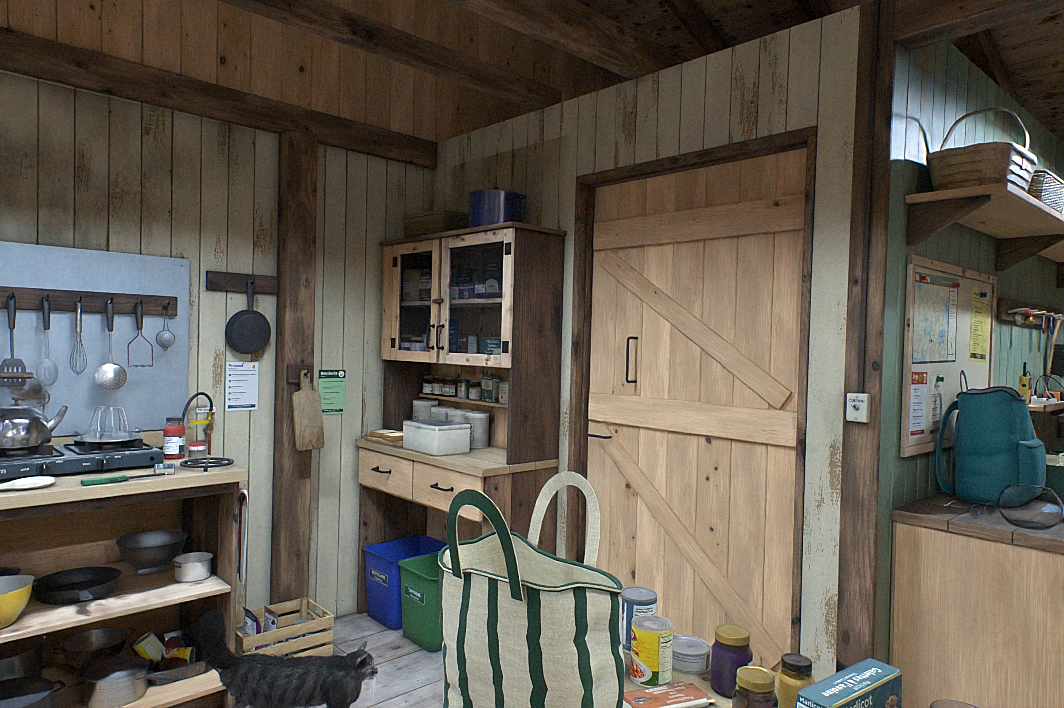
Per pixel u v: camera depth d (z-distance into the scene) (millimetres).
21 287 2597
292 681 2401
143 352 2888
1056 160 3499
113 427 2825
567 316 3091
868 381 2160
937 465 2412
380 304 3640
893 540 2240
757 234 2522
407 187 3728
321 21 2439
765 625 2492
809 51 2305
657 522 2832
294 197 3208
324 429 3452
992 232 2745
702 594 2679
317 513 3443
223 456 3135
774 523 2468
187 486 2448
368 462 3480
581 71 4594
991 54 3681
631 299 2936
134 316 2862
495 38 4100
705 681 1307
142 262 2875
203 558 2756
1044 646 1961
